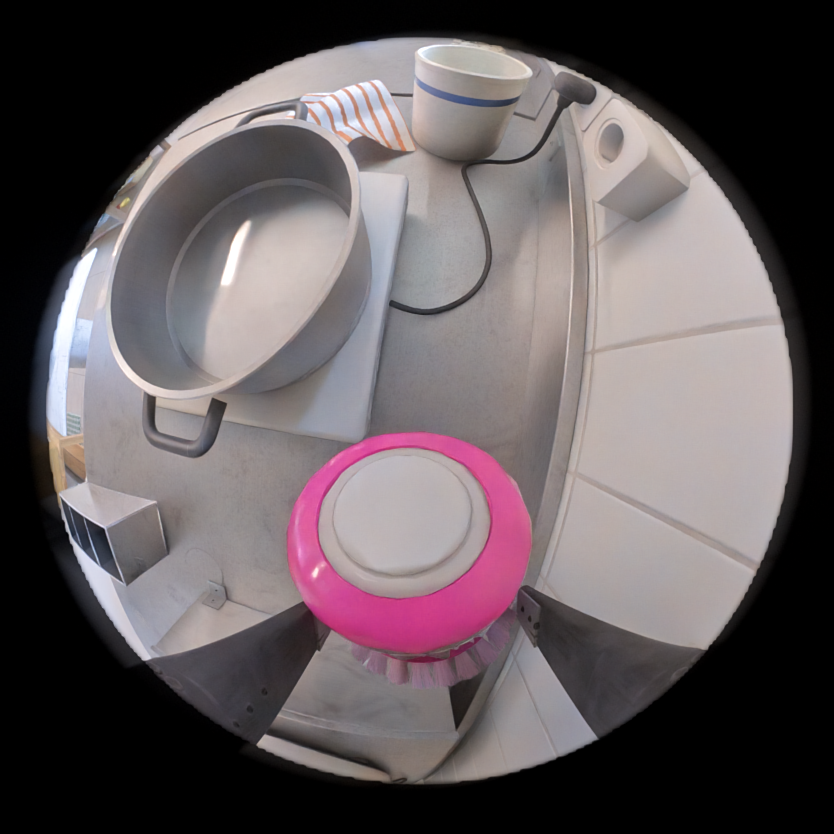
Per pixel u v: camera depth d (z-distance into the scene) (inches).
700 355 4.76
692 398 4.98
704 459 4.42
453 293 13.03
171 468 12.85
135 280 6.87
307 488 2.73
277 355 6.40
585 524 8.38
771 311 2.36
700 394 4.74
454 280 13.00
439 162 12.60
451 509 2.33
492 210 12.87
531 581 10.22
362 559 2.08
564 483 10.21
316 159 7.33
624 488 6.95
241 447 12.99
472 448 2.93
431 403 13.25
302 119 6.08
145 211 5.77
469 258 12.97
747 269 2.89
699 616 3.13
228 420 10.45
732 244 3.16
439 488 2.47
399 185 10.14
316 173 8.27
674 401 5.56
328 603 1.98
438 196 12.73
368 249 8.74
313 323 6.64
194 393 6.00
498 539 2.21
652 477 5.96
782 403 2.30
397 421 13.23
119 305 6.20
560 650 2.58
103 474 12.59
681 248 5.02
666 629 3.90
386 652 1.97
